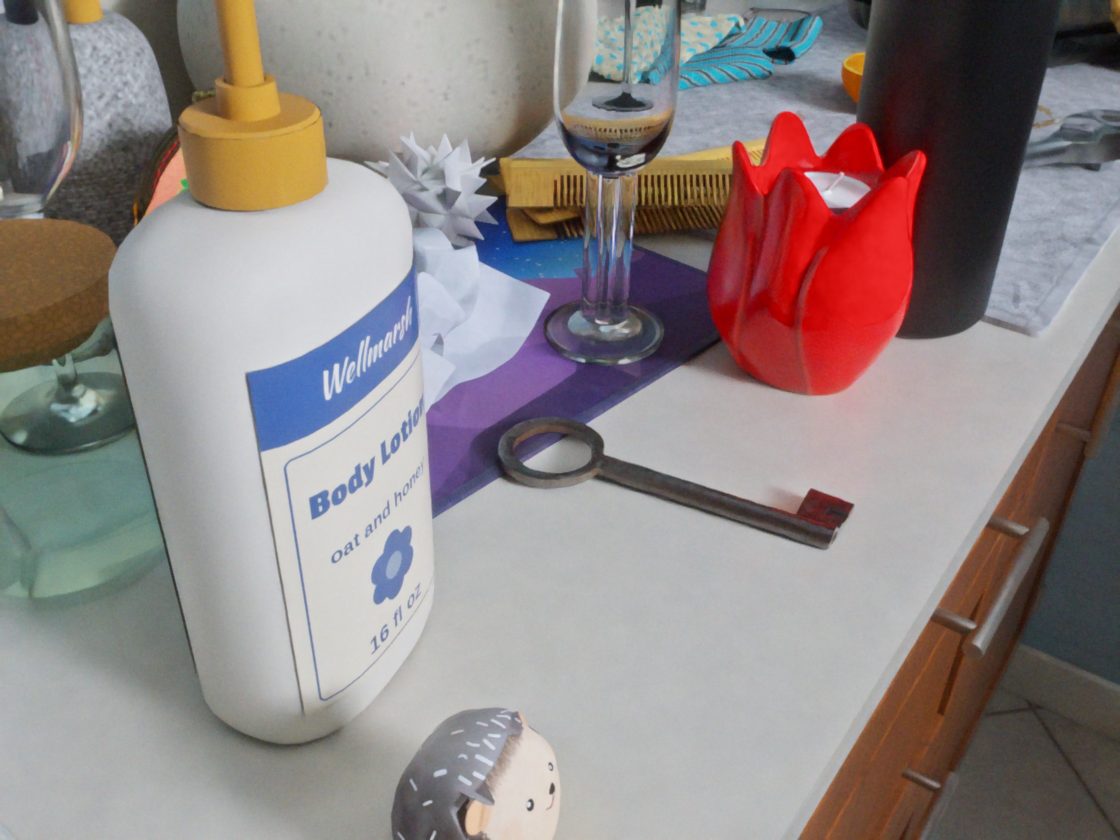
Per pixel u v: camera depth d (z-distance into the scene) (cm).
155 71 54.7
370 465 27.5
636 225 59.3
